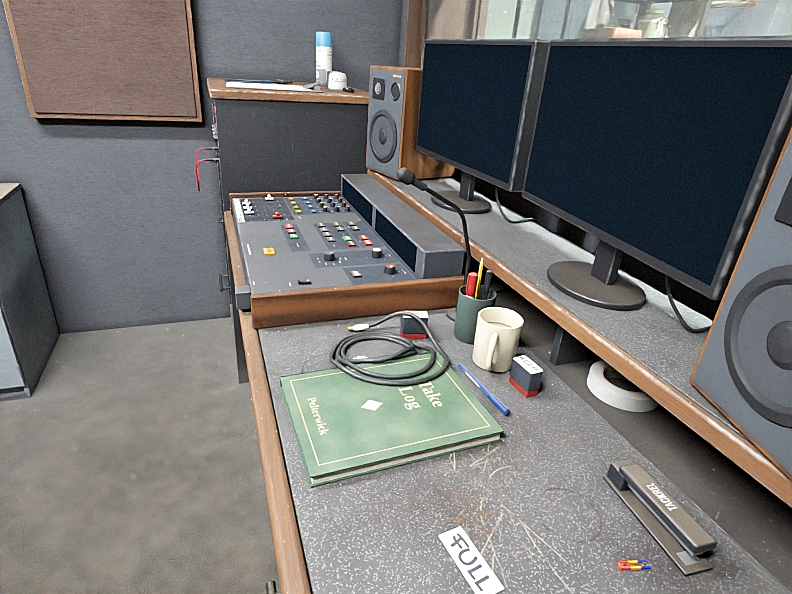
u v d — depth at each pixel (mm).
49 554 1308
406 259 1160
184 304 2395
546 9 4163
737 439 557
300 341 953
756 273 541
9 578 1244
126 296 2287
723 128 618
